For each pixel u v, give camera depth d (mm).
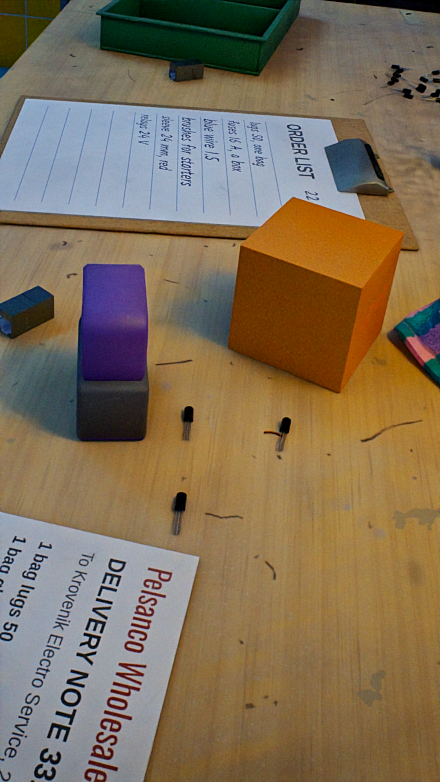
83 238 584
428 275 577
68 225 591
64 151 683
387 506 401
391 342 510
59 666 318
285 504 398
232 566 366
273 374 477
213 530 382
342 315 445
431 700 319
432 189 688
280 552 374
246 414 448
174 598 348
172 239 591
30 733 296
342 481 412
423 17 1113
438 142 769
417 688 323
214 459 419
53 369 466
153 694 312
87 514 384
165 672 320
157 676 318
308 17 1070
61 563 358
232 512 391
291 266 448
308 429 442
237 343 488
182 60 891
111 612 340
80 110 755
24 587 346
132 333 395
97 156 680
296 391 466
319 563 370
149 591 349
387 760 299
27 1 3041
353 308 440
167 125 741
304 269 445
